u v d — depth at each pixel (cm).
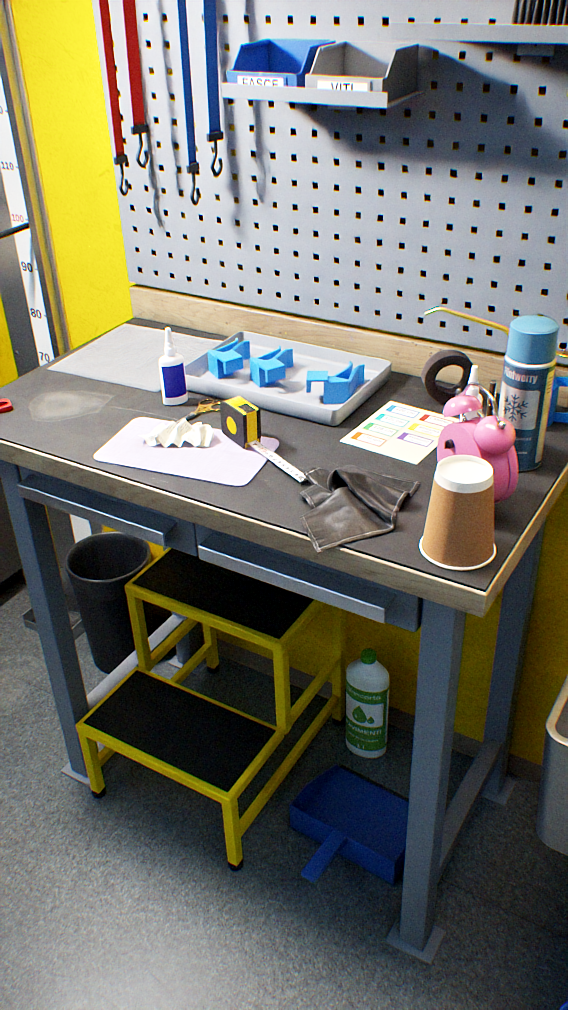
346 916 158.3
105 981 149.9
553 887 161.8
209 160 147.1
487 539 102.2
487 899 160.2
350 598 113.5
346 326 150.0
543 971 149.0
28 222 173.4
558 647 161.3
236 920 158.3
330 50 122.5
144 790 182.8
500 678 162.2
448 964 150.5
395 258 138.4
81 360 156.0
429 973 149.3
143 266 165.8
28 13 153.1
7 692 207.7
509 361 113.6
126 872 167.1
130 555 210.4
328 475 119.0
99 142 158.8
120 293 174.2
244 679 208.8
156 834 173.9
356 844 163.2
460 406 108.2
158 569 176.0
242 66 127.2
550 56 113.4
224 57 136.6
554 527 149.3
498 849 168.7
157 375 149.5
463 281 134.5
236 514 114.7
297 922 157.6
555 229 123.7
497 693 164.4
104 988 148.9
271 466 123.8
